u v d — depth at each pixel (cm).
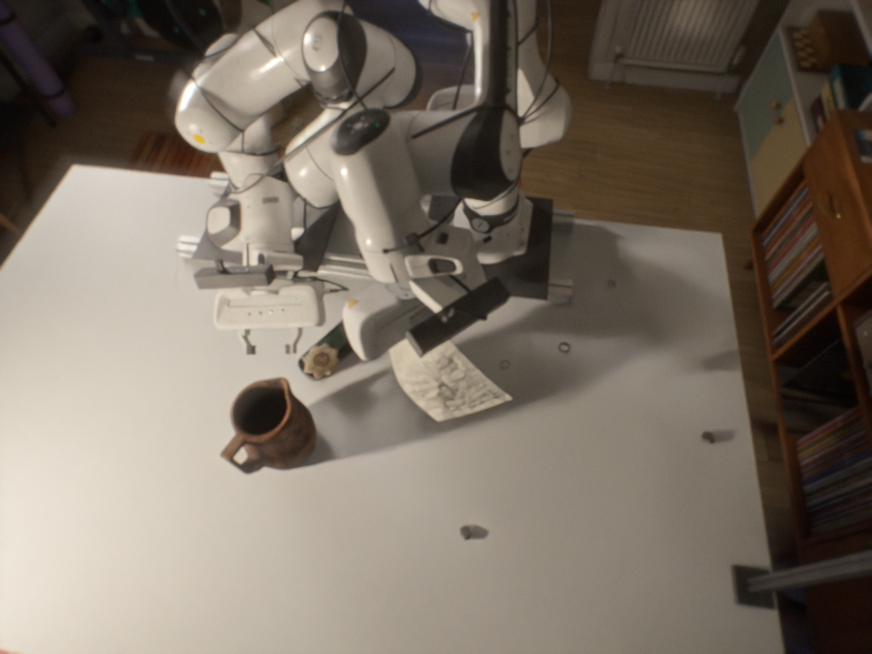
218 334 117.4
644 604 90.1
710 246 128.8
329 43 74.1
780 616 156.5
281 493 99.9
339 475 101.5
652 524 96.6
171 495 99.8
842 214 156.7
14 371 113.2
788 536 171.4
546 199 130.7
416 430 105.9
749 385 198.2
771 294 197.8
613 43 273.1
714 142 264.6
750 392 196.8
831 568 71.3
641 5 247.9
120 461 103.2
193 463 102.9
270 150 110.2
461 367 80.0
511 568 93.1
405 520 97.3
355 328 66.1
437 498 99.2
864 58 213.2
